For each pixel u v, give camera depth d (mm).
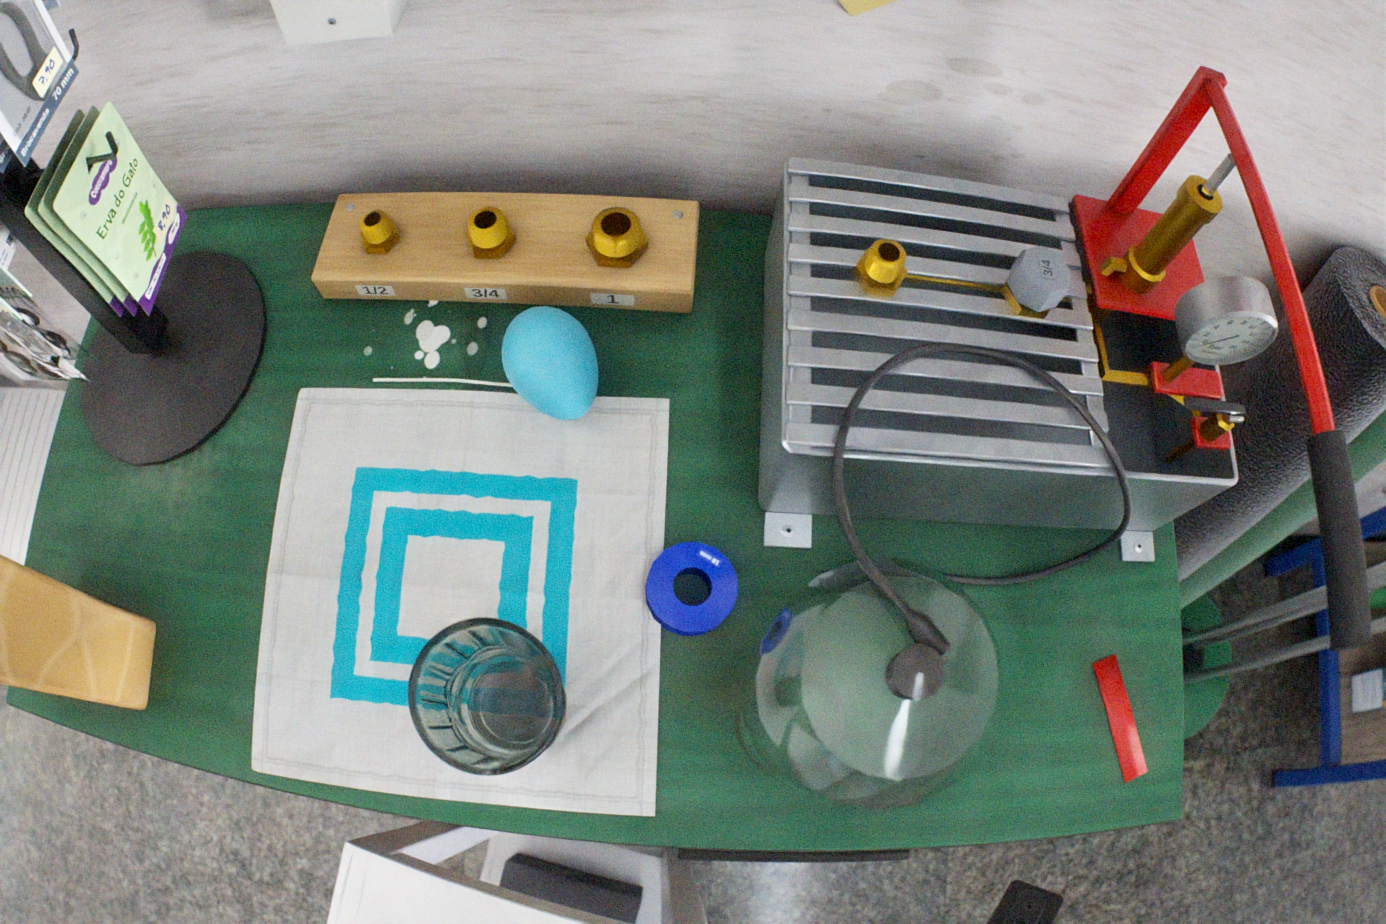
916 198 520
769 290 544
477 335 564
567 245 559
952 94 496
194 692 463
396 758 461
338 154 576
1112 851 1270
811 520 528
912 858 1267
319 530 508
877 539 528
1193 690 1334
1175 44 411
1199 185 398
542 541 514
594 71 501
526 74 503
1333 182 487
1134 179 456
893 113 521
